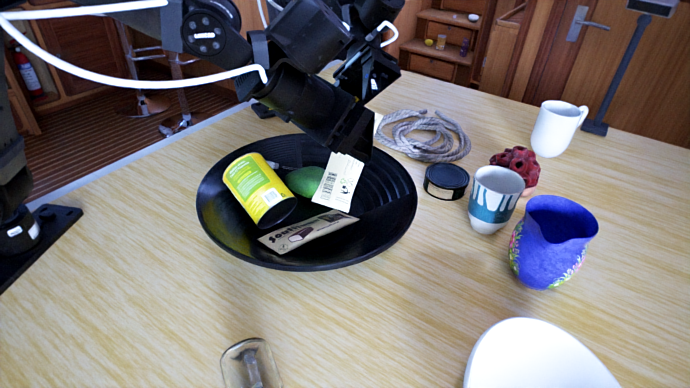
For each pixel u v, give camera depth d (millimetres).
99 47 2848
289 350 491
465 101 1106
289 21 409
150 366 465
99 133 2604
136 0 378
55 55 2632
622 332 534
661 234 700
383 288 574
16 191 522
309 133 522
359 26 713
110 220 657
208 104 3015
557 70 1673
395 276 593
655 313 562
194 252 611
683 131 1535
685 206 770
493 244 658
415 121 947
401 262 616
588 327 538
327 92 500
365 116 508
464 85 3525
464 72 3467
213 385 451
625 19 1468
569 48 1608
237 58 416
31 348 473
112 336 492
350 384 461
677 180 843
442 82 1208
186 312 526
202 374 461
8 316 505
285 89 449
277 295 555
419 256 628
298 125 539
